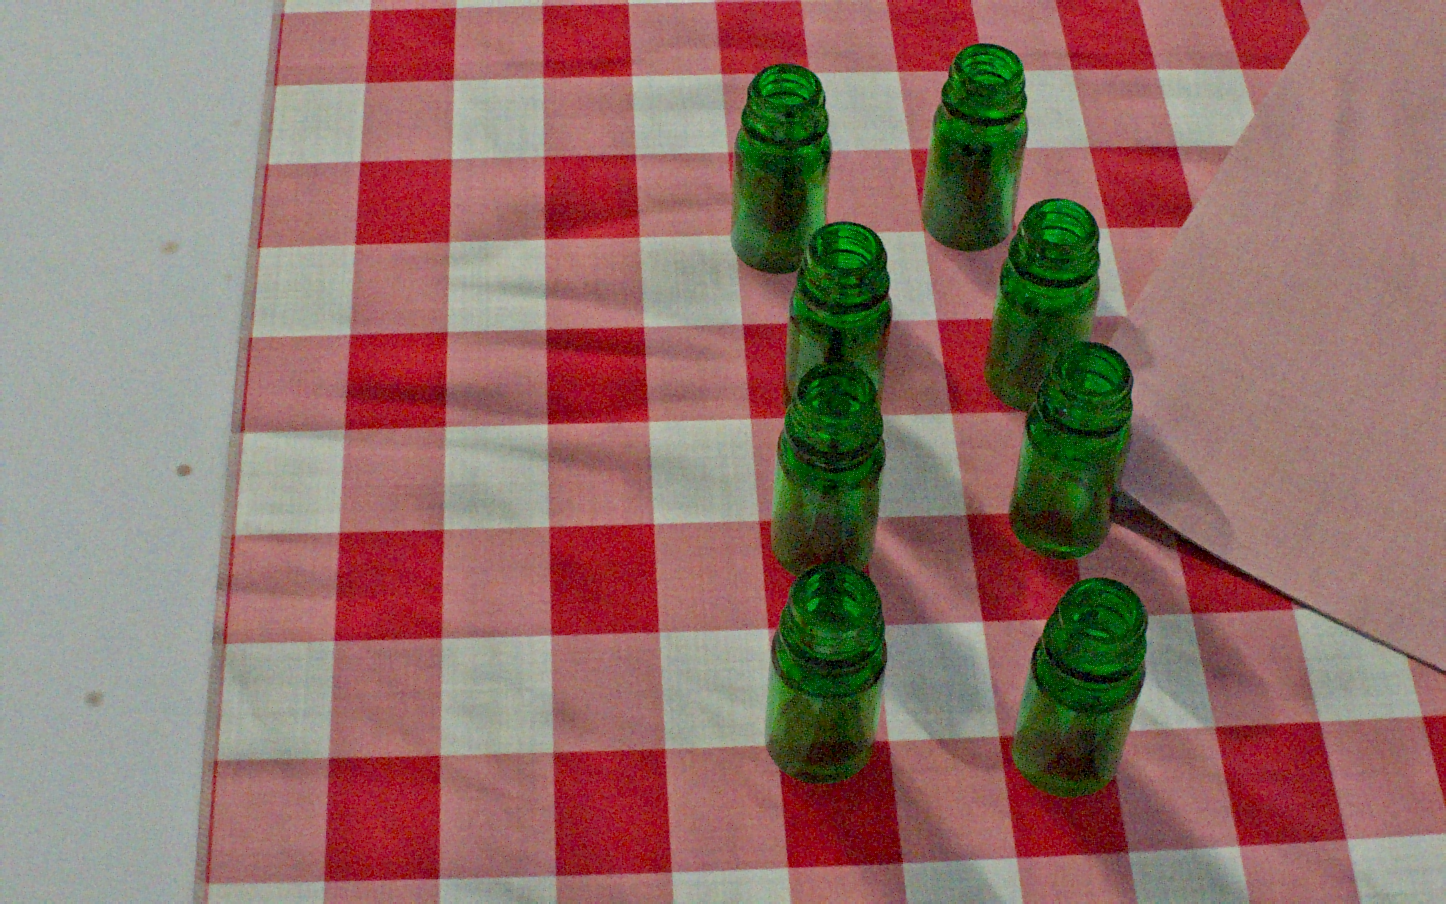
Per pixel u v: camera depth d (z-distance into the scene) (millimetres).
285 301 552
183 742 478
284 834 464
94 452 524
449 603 500
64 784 471
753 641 496
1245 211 577
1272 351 548
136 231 567
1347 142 593
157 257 562
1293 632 500
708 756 478
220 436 528
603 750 478
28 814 466
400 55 606
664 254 564
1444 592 506
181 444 526
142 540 509
